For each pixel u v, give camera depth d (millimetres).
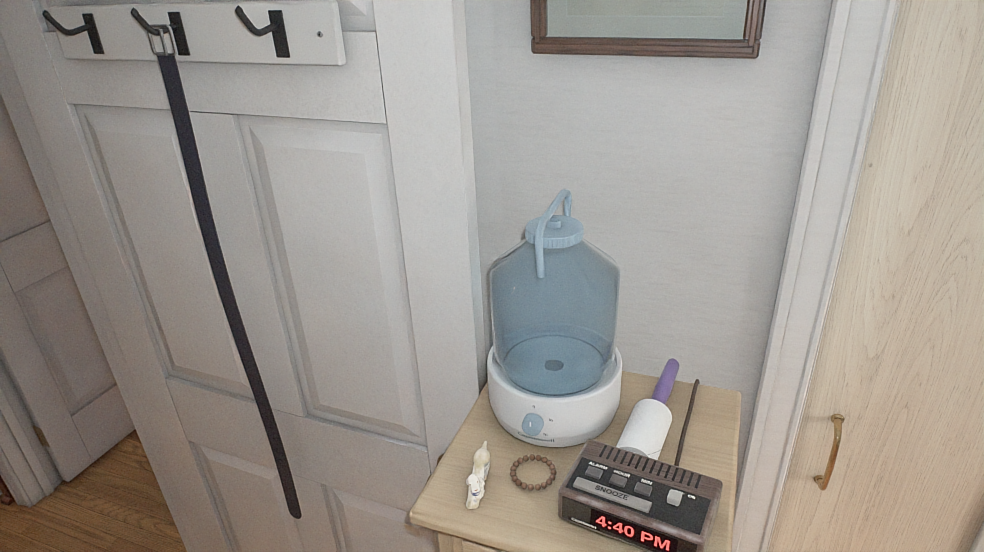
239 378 1296
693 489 741
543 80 943
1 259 2116
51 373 2349
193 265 1185
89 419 2510
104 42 979
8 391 2238
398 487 1253
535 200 1040
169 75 913
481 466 814
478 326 1000
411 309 1019
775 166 884
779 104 846
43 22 1051
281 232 1058
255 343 1216
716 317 1024
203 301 1224
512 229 1080
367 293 1046
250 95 945
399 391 1127
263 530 1555
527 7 901
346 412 1215
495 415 929
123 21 945
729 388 1076
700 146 908
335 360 1154
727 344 1039
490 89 978
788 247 912
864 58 776
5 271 2133
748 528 1187
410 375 1107
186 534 1815
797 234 896
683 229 974
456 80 808
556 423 847
